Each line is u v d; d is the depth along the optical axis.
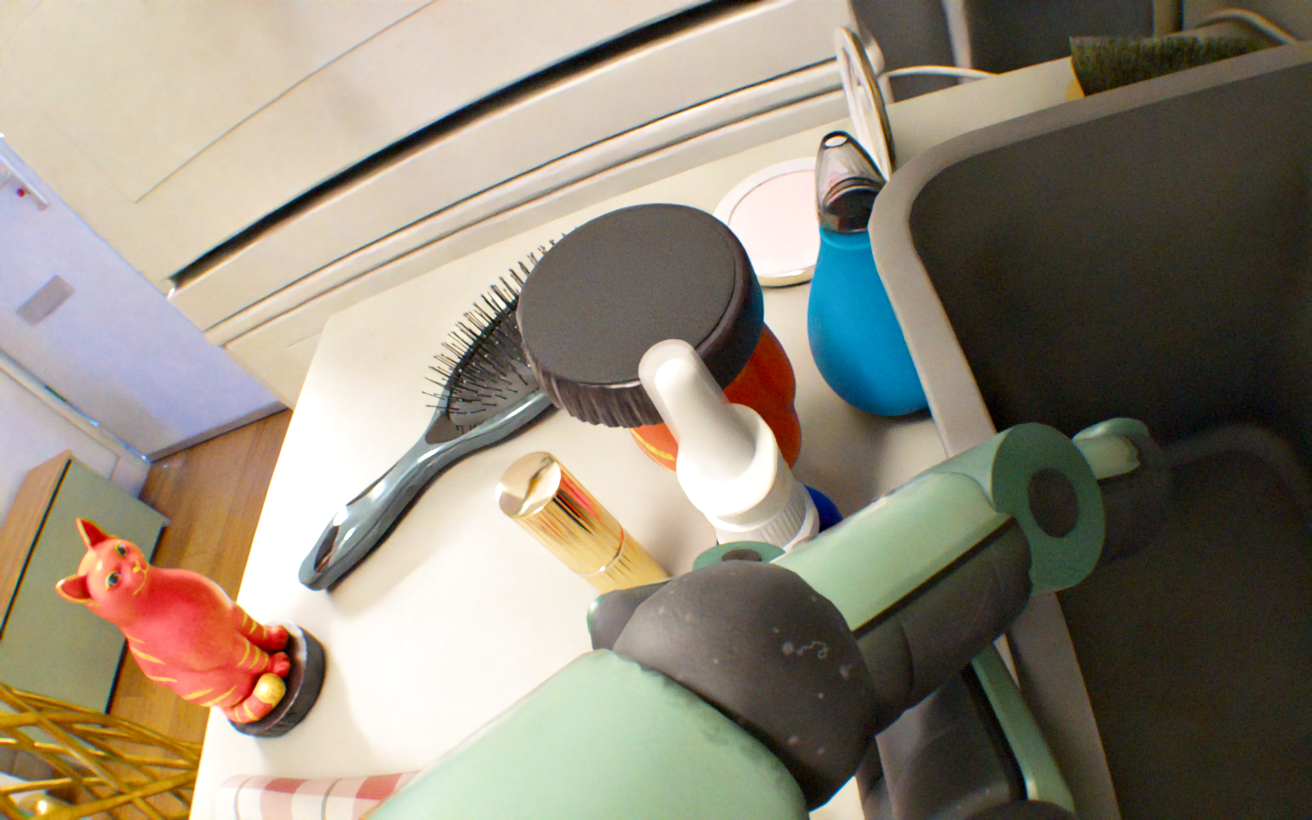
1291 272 0.136
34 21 0.315
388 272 0.506
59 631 1.675
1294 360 0.153
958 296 0.140
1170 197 0.123
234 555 1.905
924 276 0.106
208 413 2.230
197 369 2.046
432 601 0.284
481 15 0.358
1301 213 0.123
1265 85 0.101
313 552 0.307
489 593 0.274
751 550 0.089
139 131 0.391
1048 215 0.127
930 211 0.123
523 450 0.311
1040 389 0.167
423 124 0.413
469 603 0.275
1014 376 0.163
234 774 0.273
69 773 0.508
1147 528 0.060
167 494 2.296
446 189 0.452
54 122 0.375
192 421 2.268
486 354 0.325
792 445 0.174
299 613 0.312
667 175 0.448
